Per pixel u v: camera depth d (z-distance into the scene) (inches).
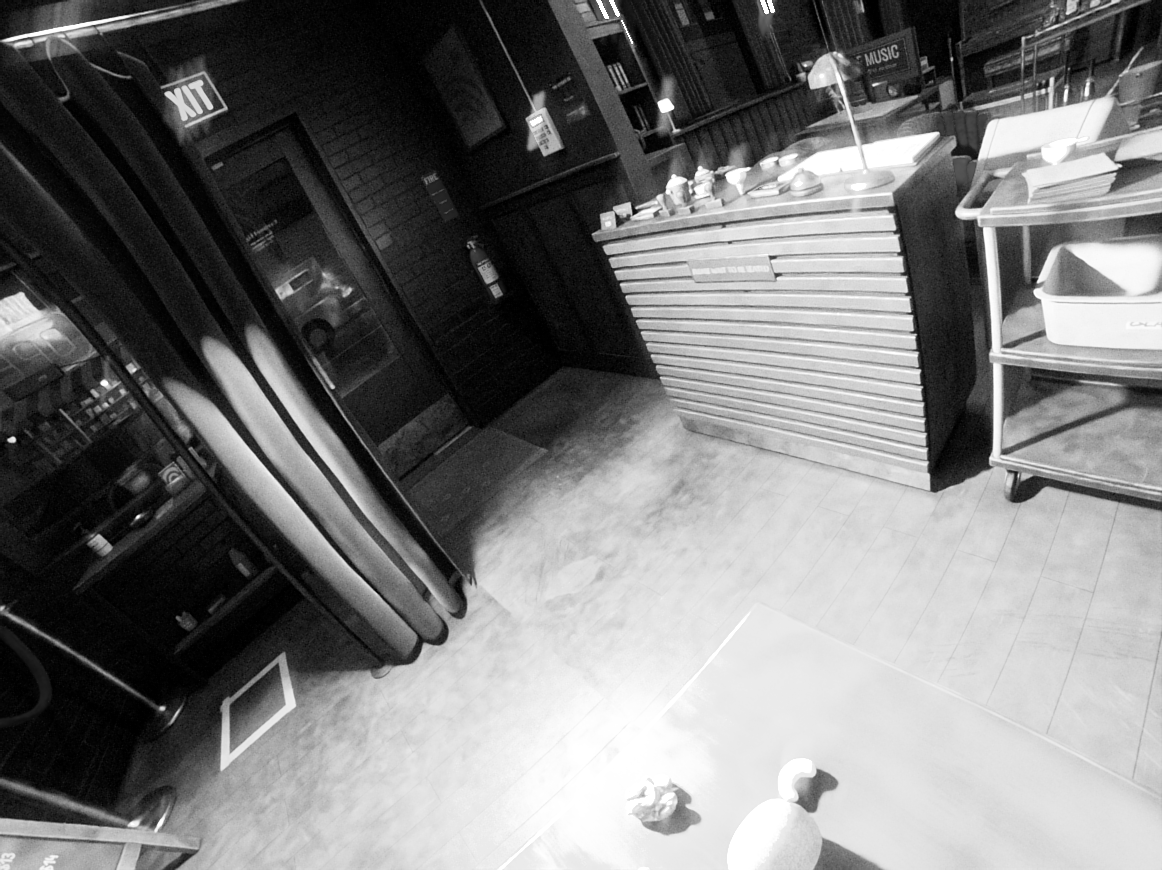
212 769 66.31
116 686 77.13
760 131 160.58
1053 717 32.30
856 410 56.96
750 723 11.54
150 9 70.84
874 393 54.27
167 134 48.21
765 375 65.24
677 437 89.16
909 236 41.95
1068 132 47.20
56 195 42.28
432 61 90.94
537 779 48.72
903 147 45.99
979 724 8.87
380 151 100.25
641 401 104.50
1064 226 49.39
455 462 117.85
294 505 59.87
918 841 7.83
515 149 93.38
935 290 47.41
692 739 11.84
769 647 13.05
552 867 10.28
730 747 11.24
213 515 93.89
